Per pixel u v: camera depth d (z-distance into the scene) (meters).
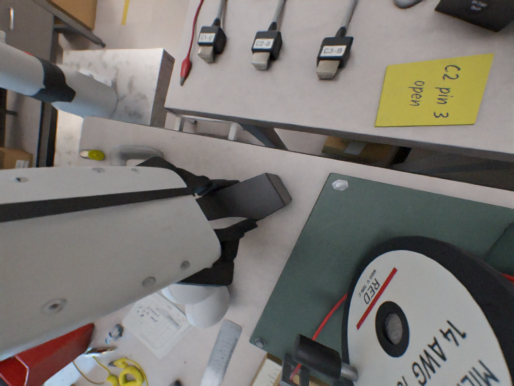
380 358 0.098
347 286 0.192
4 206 0.056
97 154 0.289
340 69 0.180
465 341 0.065
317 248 0.198
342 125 0.185
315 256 0.200
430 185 0.167
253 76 0.208
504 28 0.142
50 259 0.061
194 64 0.231
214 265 0.127
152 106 0.470
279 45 0.189
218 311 0.202
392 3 0.162
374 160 0.623
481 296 0.067
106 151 0.299
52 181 0.077
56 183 0.077
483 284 0.068
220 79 0.222
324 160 0.193
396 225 0.172
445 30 0.152
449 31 0.152
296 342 0.123
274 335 0.226
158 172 0.121
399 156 0.810
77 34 1.415
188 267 0.093
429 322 0.081
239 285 0.244
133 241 0.081
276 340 0.226
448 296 0.078
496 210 0.148
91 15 1.315
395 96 0.166
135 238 0.083
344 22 0.165
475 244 0.155
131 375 0.342
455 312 0.073
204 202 0.177
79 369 0.399
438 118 0.158
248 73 0.210
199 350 0.280
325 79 0.185
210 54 0.207
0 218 0.053
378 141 0.194
